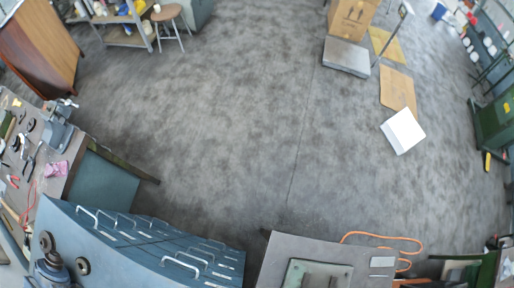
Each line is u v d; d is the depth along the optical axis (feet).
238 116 5.423
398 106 5.784
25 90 5.728
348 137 5.302
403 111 4.945
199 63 6.148
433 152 5.213
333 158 5.046
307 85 5.938
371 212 4.484
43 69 3.907
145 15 6.121
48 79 4.303
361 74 6.053
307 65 6.273
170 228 3.606
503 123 3.869
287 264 2.019
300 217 4.437
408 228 4.270
